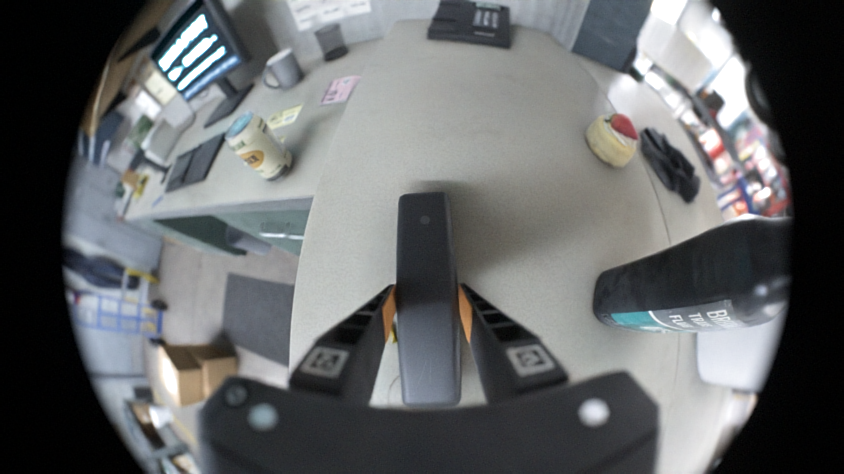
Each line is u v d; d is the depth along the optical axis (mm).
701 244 55
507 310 171
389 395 152
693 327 61
